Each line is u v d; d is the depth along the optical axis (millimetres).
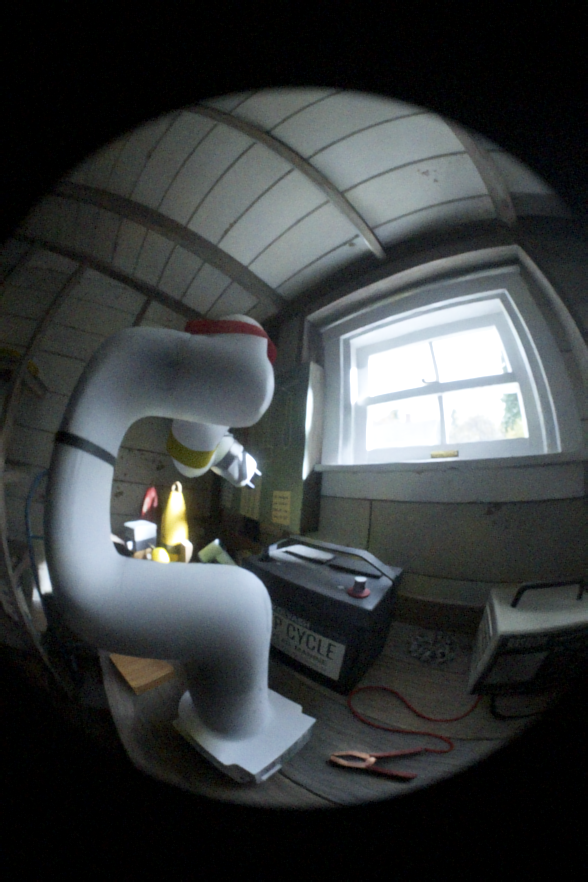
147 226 423
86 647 409
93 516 93
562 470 241
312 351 891
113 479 836
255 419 188
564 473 235
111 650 55
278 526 745
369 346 805
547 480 271
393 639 316
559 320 212
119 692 78
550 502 259
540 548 251
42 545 451
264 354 188
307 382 766
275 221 559
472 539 395
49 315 427
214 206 461
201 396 151
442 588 412
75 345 638
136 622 71
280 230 603
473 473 422
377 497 605
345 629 212
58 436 75
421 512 510
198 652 83
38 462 508
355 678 187
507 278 320
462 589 373
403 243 535
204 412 163
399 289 627
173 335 137
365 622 197
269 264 790
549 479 267
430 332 619
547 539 242
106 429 111
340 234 589
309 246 673
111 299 749
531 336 301
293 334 1067
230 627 99
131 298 848
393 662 242
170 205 400
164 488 1046
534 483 298
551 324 244
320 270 793
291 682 210
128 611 73
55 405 588
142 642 67
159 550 578
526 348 328
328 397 804
